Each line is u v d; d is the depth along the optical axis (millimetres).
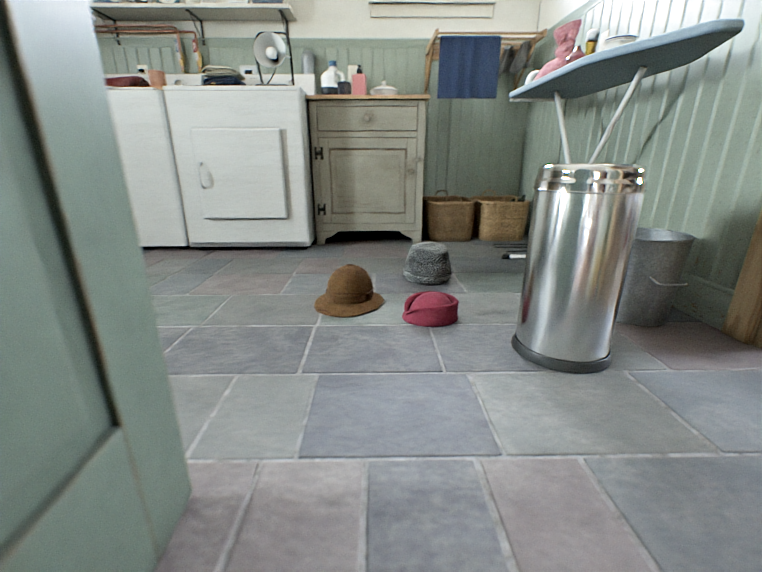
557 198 895
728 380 950
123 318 445
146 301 494
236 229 2253
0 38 309
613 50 1182
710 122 1266
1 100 309
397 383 939
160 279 1761
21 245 315
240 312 1379
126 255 453
